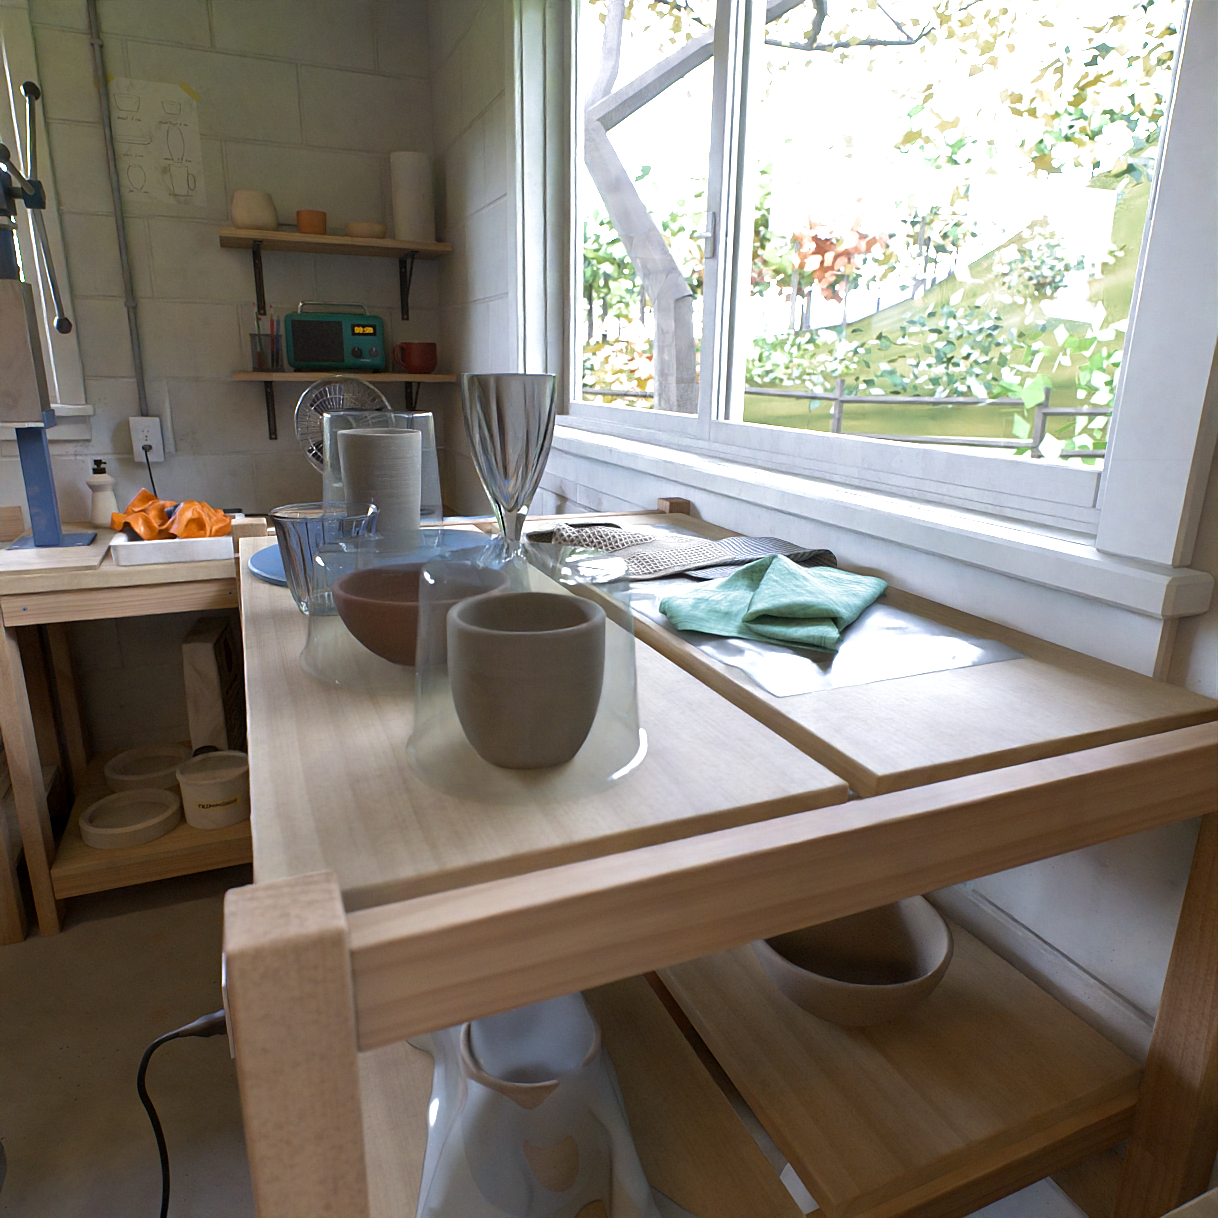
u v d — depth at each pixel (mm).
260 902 293
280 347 2404
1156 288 558
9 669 1773
